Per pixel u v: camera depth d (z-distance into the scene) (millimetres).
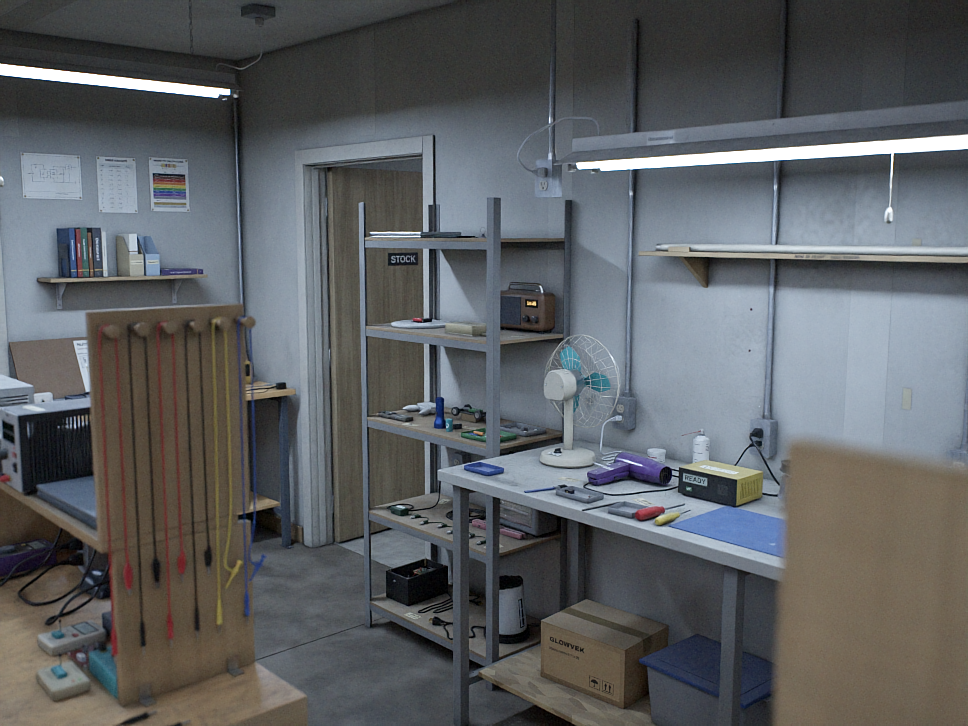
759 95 2937
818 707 594
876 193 2696
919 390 2658
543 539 3631
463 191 3979
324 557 4966
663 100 3200
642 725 2923
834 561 577
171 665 1709
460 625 3207
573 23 3457
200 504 1716
